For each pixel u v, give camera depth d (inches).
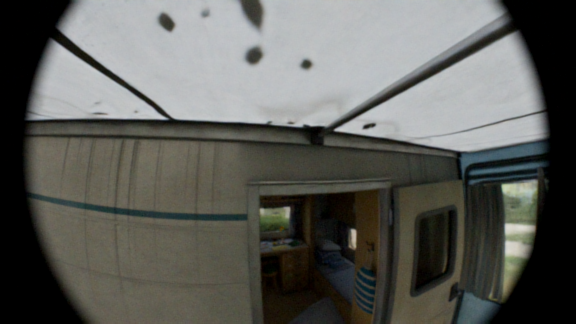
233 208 18.24
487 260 22.86
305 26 5.46
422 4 3.56
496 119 10.54
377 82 9.63
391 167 27.26
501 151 25.14
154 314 12.03
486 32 3.22
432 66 6.24
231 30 5.32
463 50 4.49
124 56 5.15
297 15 4.91
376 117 15.72
